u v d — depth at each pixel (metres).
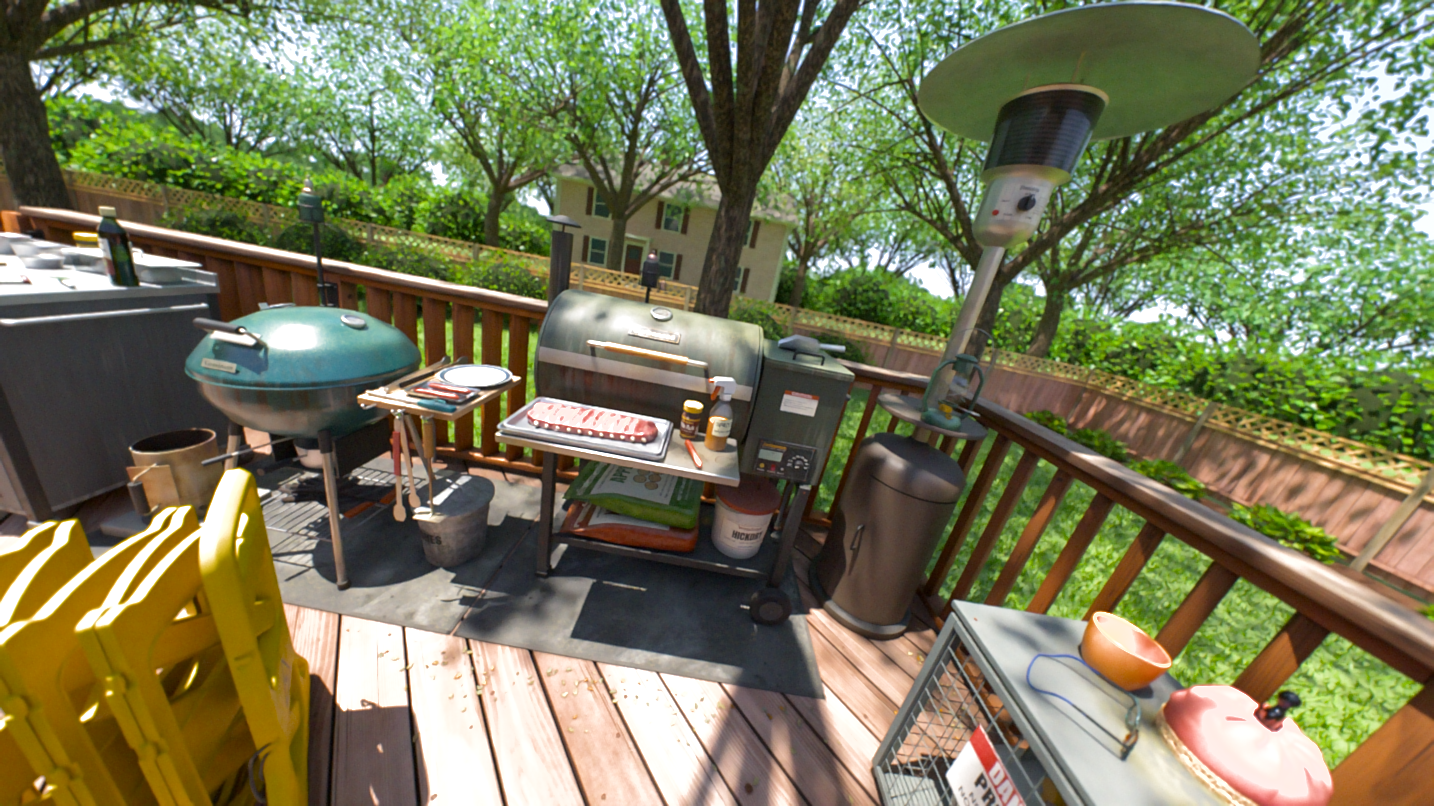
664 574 1.587
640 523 1.446
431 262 6.897
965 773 0.741
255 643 0.598
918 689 0.917
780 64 3.234
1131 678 0.694
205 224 6.815
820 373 1.196
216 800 0.755
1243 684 0.708
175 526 0.640
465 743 0.939
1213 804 0.547
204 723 0.640
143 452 1.266
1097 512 1.045
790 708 1.177
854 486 1.502
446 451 1.997
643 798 0.909
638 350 1.104
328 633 1.111
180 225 6.775
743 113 3.560
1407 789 0.518
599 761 0.961
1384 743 0.546
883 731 1.163
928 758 1.017
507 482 1.957
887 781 1.002
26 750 0.467
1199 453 5.900
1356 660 2.721
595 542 1.426
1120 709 0.676
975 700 1.315
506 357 5.622
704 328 1.243
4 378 1.017
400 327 1.803
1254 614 3.020
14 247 1.292
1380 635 0.559
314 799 0.790
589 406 1.174
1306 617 0.652
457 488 1.434
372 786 0.830
